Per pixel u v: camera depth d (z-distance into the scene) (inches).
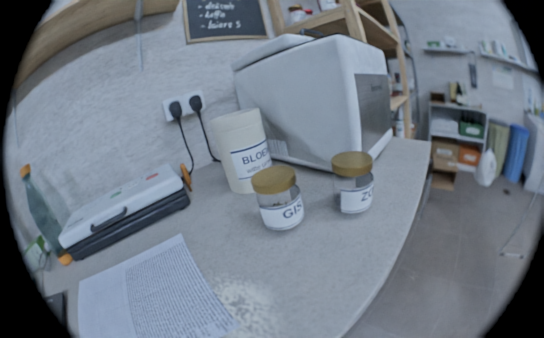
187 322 4.45
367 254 6.82
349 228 8.78
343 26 24.13
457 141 59.40
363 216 9.31
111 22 9.47
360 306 4.50
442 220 38.02
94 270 5.90
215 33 20.31
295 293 5.89
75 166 11.12
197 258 8.44
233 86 24.57
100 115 13.08
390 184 11.30
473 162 48.80
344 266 6.62
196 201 14.74
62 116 8.76
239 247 9.07
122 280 5.98
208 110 22.84
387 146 17.43
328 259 7.25
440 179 55.95
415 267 29.36
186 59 19.19
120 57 13.06
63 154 9.55
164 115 18.61
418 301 20.36
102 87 12.46
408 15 53.96
